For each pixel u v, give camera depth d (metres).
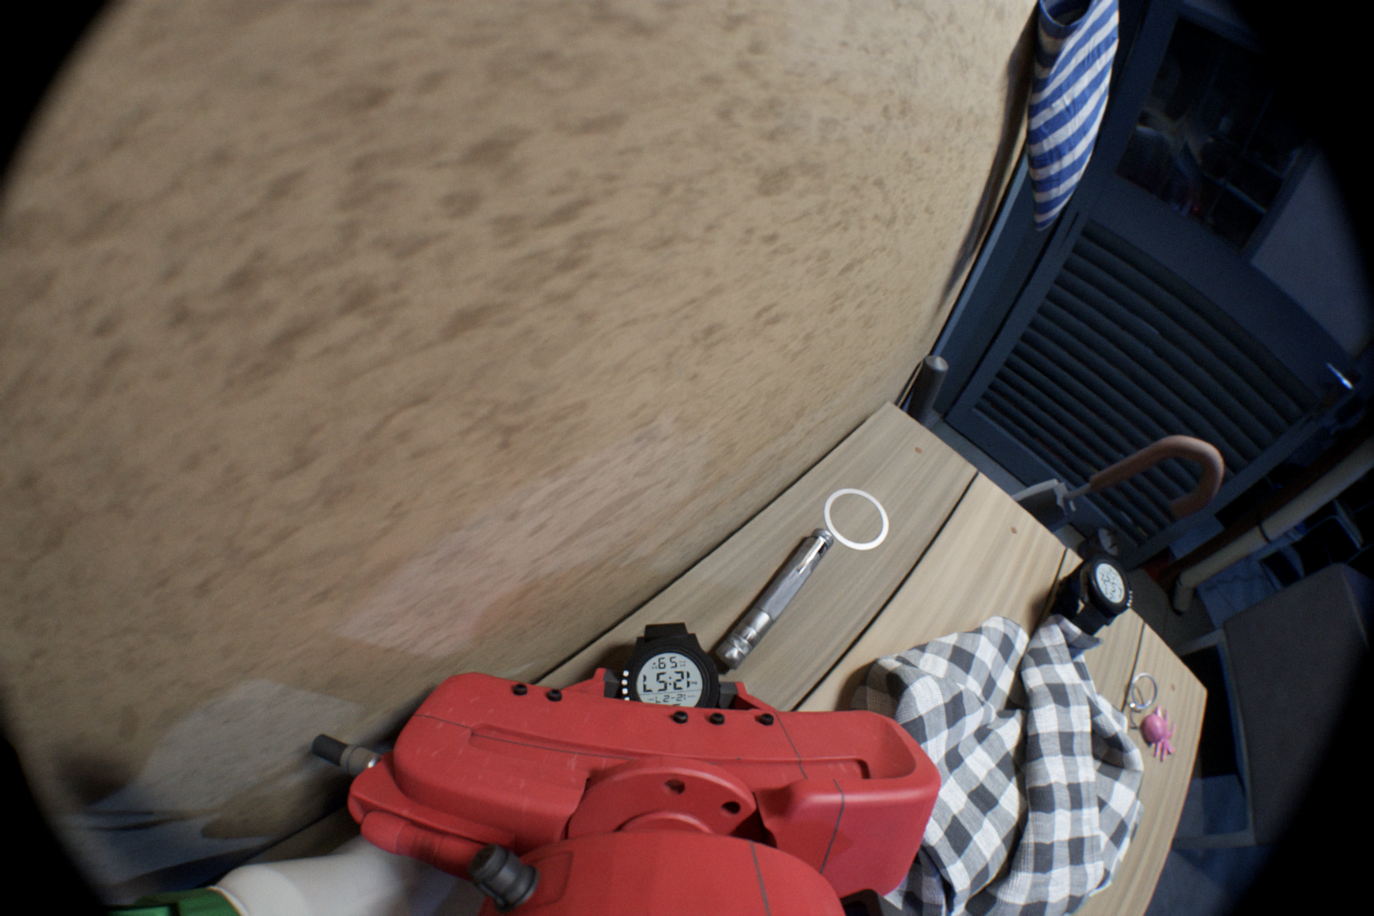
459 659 0.174
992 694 0.219
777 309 0.165
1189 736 0.165
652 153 0.083
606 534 0.192
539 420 0.117
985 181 0.244
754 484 0.297
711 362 0.158
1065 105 0.173
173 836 0.083
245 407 0.057
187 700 0.071
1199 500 0.220
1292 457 1.144
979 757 0.182
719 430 0.201
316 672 0.110
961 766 0.179
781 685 0.242
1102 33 0.125
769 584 0.286
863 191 0.148
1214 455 0.200
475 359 0.090
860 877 0.088
